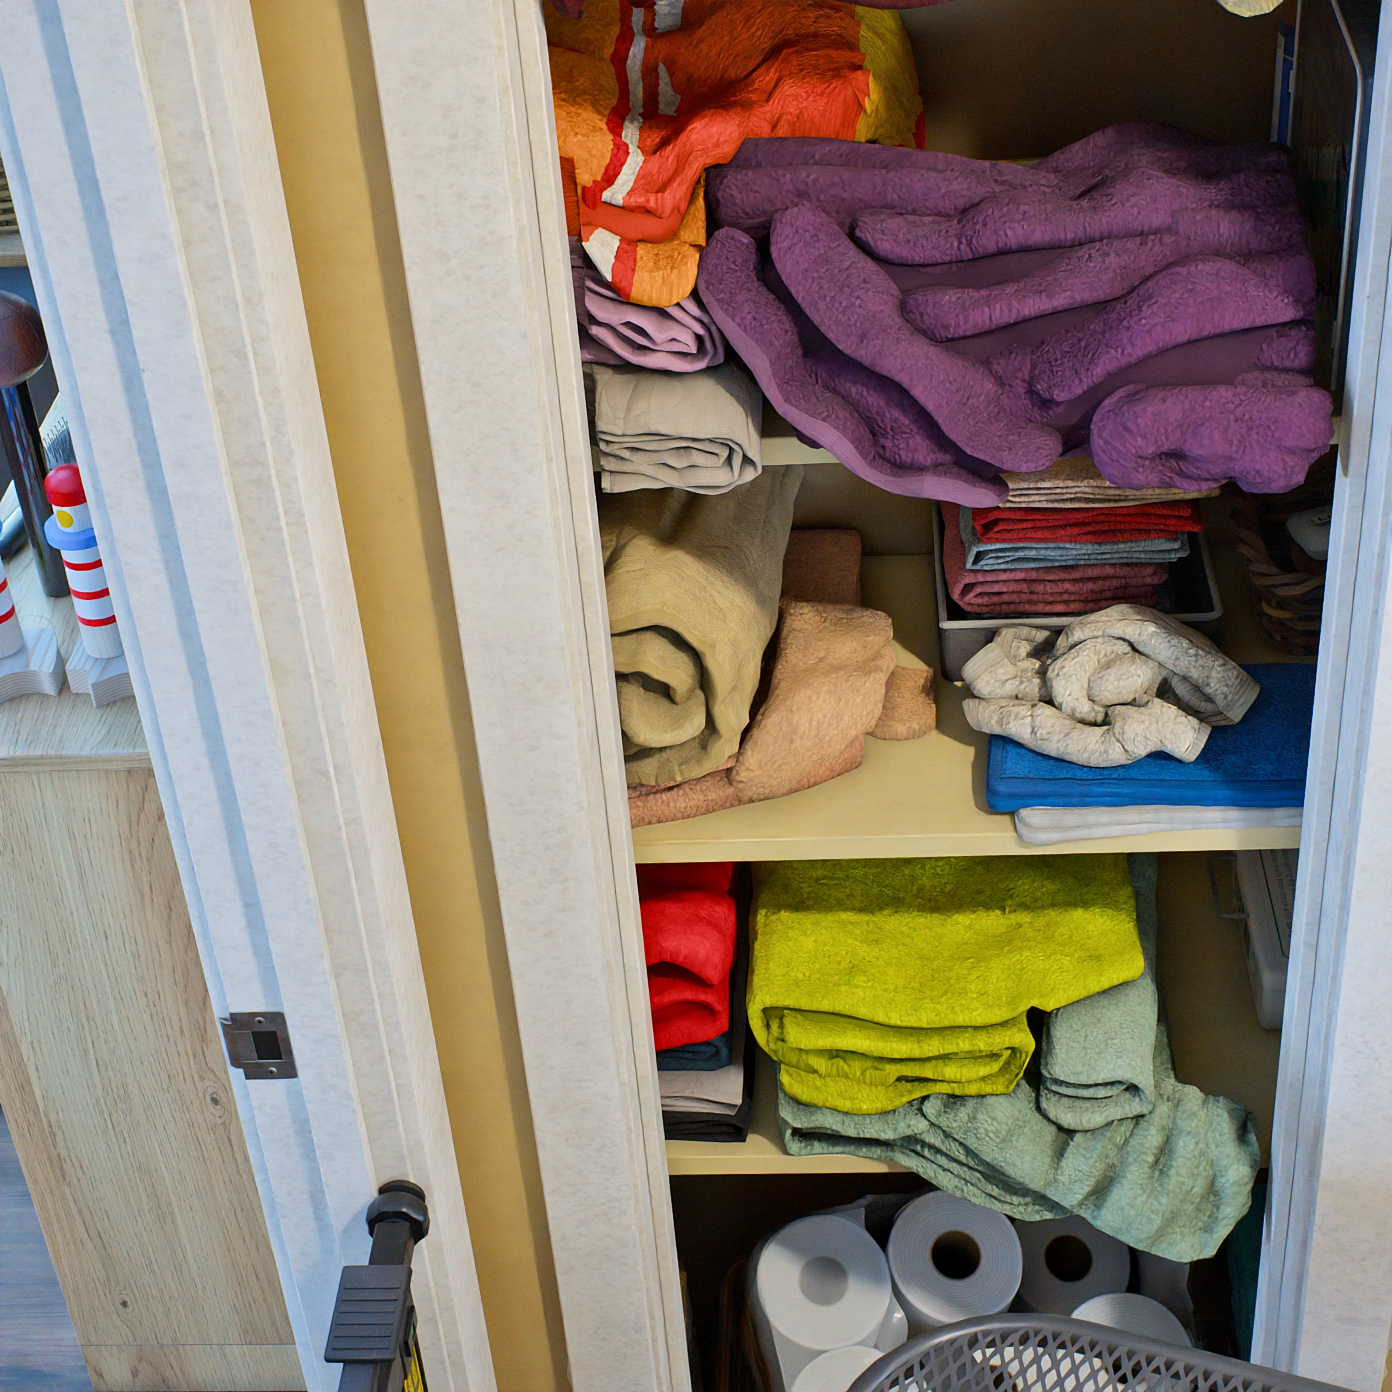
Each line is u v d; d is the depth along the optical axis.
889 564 1.874
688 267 1.375
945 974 1.733
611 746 1.502
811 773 1.647
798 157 1.442
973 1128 1.722
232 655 1.304
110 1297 2.322
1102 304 1.363
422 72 1.200
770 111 1.500
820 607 1.736
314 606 1.302
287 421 1.237
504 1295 1.748
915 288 1.378
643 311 1.387
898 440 1.377
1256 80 1.650
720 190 1.423
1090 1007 1.720
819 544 1.829
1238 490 1.786
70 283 1.192
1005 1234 2.068
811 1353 2.031
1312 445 1.339
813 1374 2.007
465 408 1.309
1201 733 1.590
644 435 1.404
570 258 1.375
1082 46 1.643
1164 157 1.432
